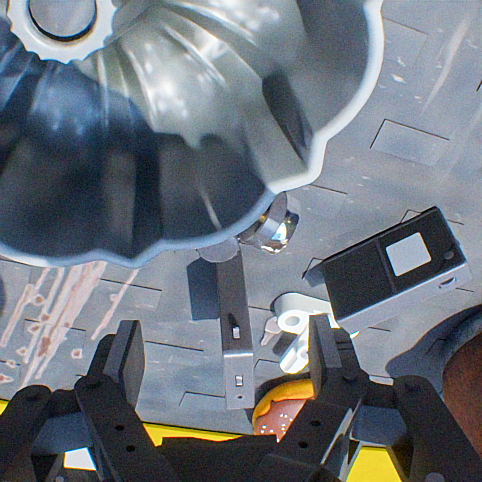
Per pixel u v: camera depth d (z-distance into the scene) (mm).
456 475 135
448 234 395
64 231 305
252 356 355
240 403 386
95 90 332
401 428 170
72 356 495
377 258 416
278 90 308
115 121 340
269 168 282
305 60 291
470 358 467
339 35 264
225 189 305
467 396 452
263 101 317
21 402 168
